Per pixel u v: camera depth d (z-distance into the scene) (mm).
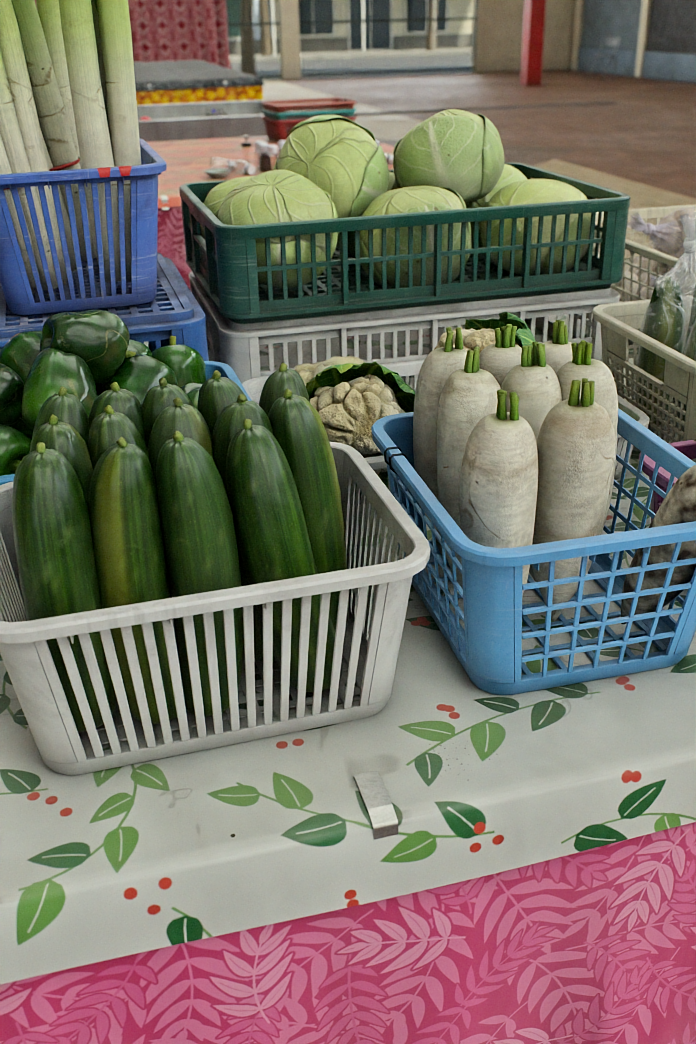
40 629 656
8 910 647
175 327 1228
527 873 772
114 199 1220
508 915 787
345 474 910
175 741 758
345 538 921
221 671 765
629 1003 874
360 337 1725
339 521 828
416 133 1466
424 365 928
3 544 835
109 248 1221
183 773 749
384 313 1398
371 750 768
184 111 6170
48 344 1004
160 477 714
